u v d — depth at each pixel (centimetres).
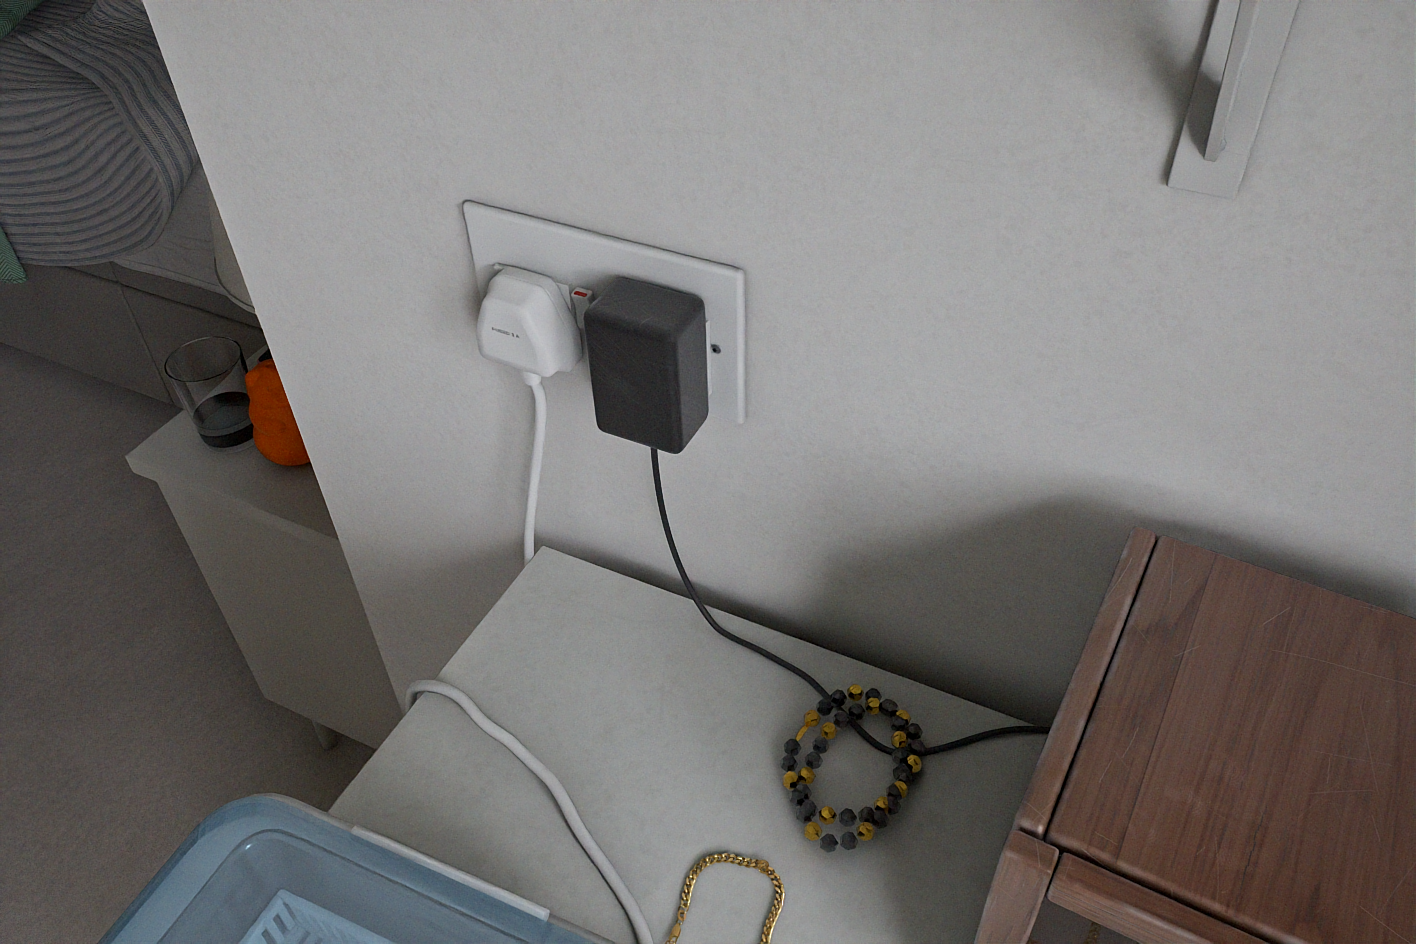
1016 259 42.5
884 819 51.7
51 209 174.4
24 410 211.7
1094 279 41.6
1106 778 35.6
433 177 53.6
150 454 116.9
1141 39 35.6
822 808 52.2
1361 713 37.1
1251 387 41.5
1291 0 32.7
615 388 50.7
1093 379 44.3
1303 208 36.6
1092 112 37.7
